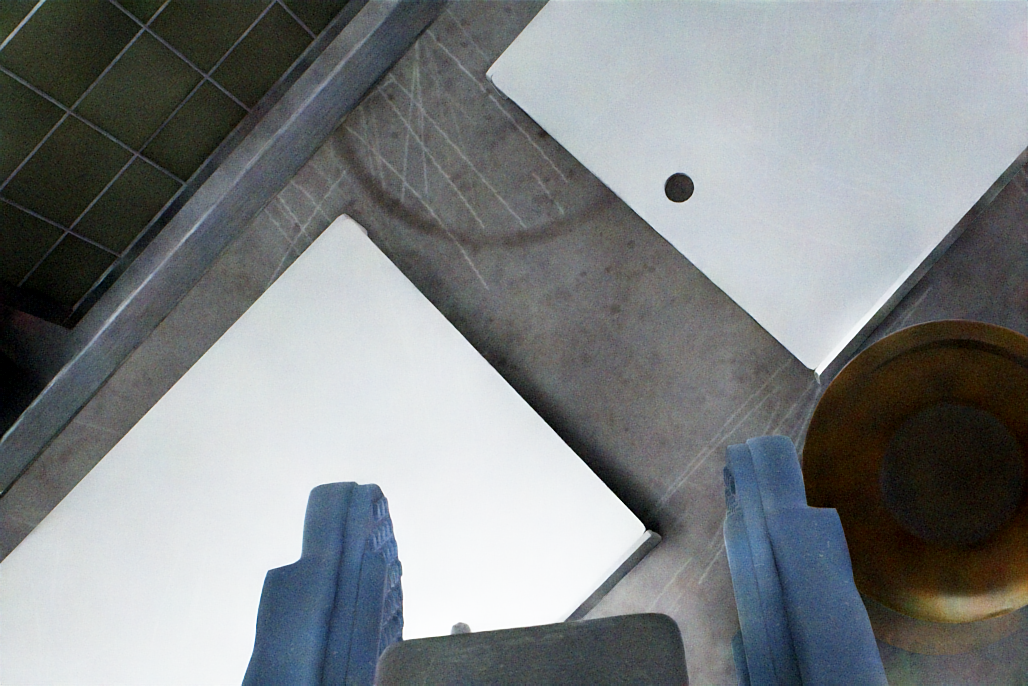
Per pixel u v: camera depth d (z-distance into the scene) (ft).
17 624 1.420
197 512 1.403
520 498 1.366
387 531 0.837
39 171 3.812
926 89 1.337
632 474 1.415
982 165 1.328
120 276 4.398
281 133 2.864
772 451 0.818
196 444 1.406
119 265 4.352
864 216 1.339
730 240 1.353
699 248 1.356
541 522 1.363
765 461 0.810
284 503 1.393
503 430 1.371
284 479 1.394
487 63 1.449
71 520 1.418
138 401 1.478
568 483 1.361
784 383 1.401
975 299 1.383
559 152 1.437
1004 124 1.327
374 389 1.387
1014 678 1.364
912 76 1.339
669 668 0.522
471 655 0.533
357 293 1.393
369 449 1.385
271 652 0.712
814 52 1.351
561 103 1.377
